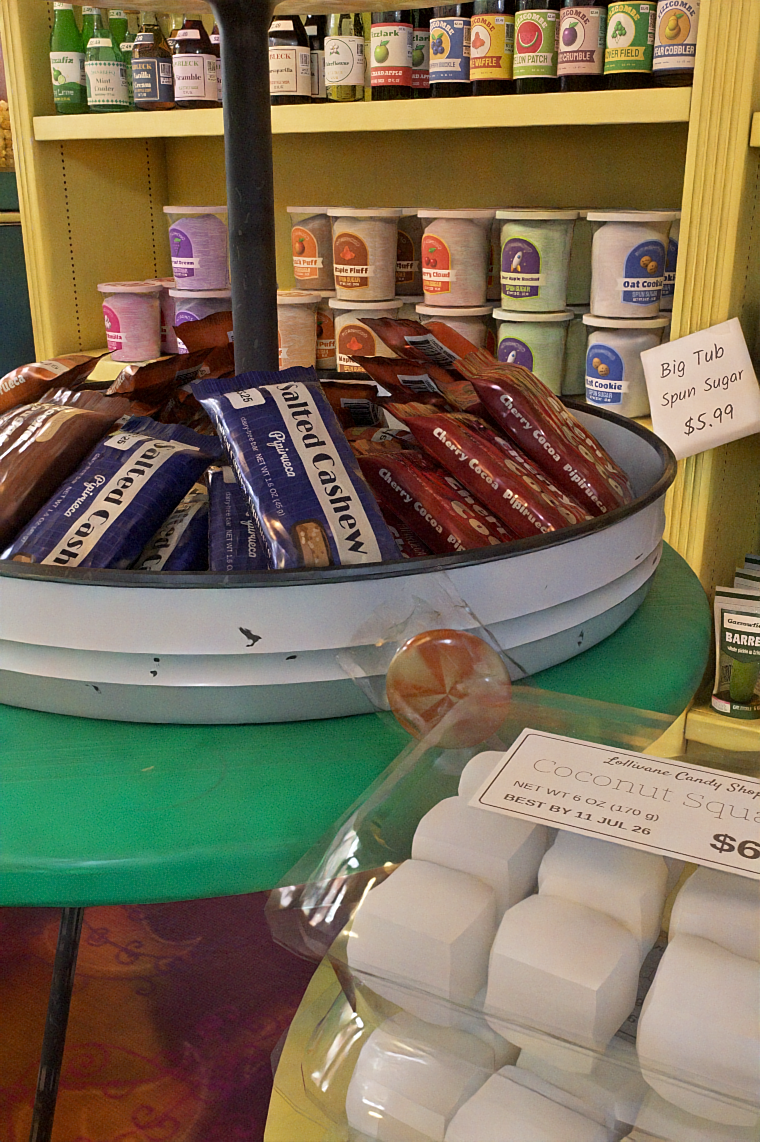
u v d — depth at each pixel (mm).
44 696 369
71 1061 579
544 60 1465
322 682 360
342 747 353
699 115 1356
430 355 575
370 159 2015
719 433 1428
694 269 1414
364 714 375
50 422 427
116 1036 596
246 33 454
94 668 359
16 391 517
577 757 260
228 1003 620
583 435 487
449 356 572
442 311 1625
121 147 2161
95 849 304
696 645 437
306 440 390
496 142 1875
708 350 1430
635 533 427
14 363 2337
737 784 248
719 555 1608
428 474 441
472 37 1506
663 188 1748
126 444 420
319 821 316
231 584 341
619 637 438
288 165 2114
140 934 678
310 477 379
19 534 398
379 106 1593
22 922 689
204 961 654
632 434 554
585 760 259
